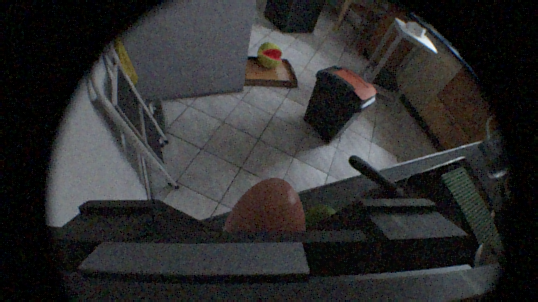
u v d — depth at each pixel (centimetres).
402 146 202.1
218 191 132.5
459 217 49.0
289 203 13.2
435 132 210.2
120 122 68.4
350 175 166.8
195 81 147.6
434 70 188.2
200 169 135.4
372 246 5.4
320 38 255.9
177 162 133.2
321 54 236.7
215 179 135.3
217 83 157.1
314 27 250.9
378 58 242.7
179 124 145.3
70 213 35.2
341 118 149.3
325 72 136.6
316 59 228.2
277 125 168.5
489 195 67.0
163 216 6.2
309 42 242.7
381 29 223.0
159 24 100.8
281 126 169.2
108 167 63.2
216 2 102.9
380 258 5.0
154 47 112.3
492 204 64.2
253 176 143.4
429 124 213.6
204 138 145.8
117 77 72.4
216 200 129.7
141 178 109.5
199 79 147.4
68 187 36.3
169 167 130.3
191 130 145.8
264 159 151.6
